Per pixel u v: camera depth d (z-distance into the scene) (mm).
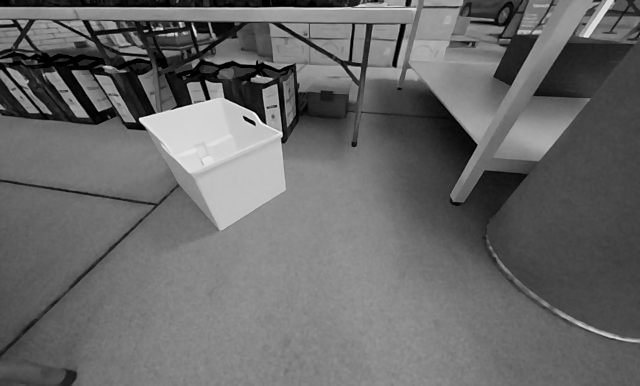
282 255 685
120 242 723
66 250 700
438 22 2362
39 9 1003
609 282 450
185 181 751
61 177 996
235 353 493
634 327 472
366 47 988
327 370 470
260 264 662
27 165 1070
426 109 1642
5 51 1572
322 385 451
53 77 1239
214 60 3094
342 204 861
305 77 2368
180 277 630
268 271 644
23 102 1420
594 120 441
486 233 732
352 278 628
